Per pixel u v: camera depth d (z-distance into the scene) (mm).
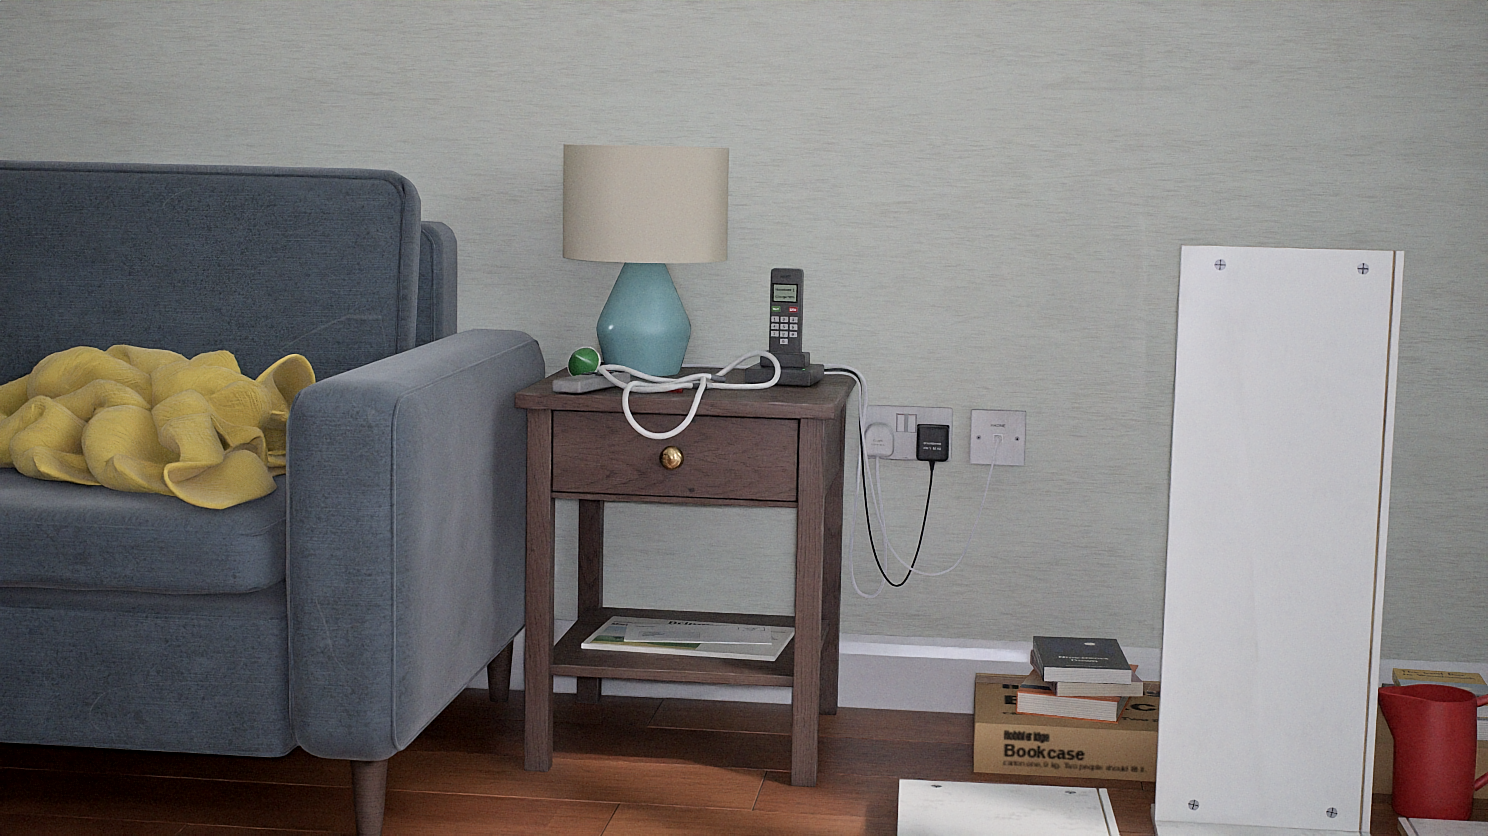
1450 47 3240
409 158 3448
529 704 3062
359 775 2716
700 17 3366
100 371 2966
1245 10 3268
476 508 2983
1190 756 2847
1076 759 3097
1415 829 2851
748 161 3385
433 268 3308
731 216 3399
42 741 2724
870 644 3446
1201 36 3281
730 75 3372
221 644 2676
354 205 3229
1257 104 3283
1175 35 3285
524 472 3260
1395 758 2963
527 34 3402
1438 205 3270
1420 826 2862
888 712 3432
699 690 3485
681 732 3292
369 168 3458
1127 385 3359
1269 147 3289
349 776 3031
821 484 2973
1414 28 3243
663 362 3234
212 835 2764
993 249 3357
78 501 2725
